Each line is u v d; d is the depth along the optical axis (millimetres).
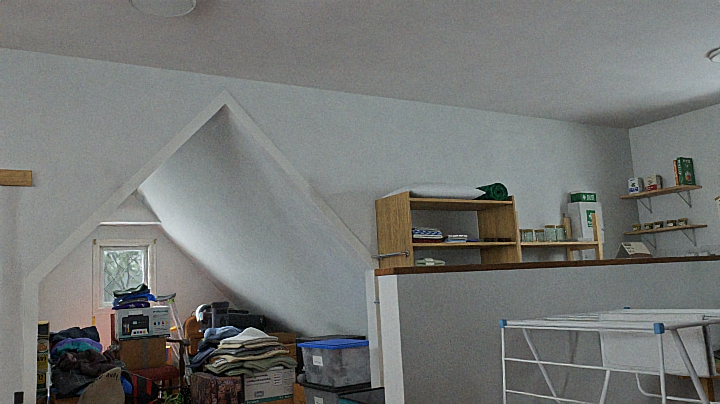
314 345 4113
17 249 3007
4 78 3090
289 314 5904
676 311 1916
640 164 5504
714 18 3235
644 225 5284
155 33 3040
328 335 5204
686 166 5005
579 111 4917
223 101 3652
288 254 4780
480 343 1887
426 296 1811
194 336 6432
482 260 4462
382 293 1830
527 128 4947
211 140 4164
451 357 1824
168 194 5615
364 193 4070
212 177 4634
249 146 3865
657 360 1666
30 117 3124
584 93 4439
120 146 3326
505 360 1779
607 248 5223
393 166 4222
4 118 3063
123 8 2762
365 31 3155
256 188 4262
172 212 5940
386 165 4194
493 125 4761
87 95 3279
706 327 1583
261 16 2918
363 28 3117
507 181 4747
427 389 1764
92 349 4613
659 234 5329
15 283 2981
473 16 3048
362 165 4095
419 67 3721
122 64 3396
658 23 3260
